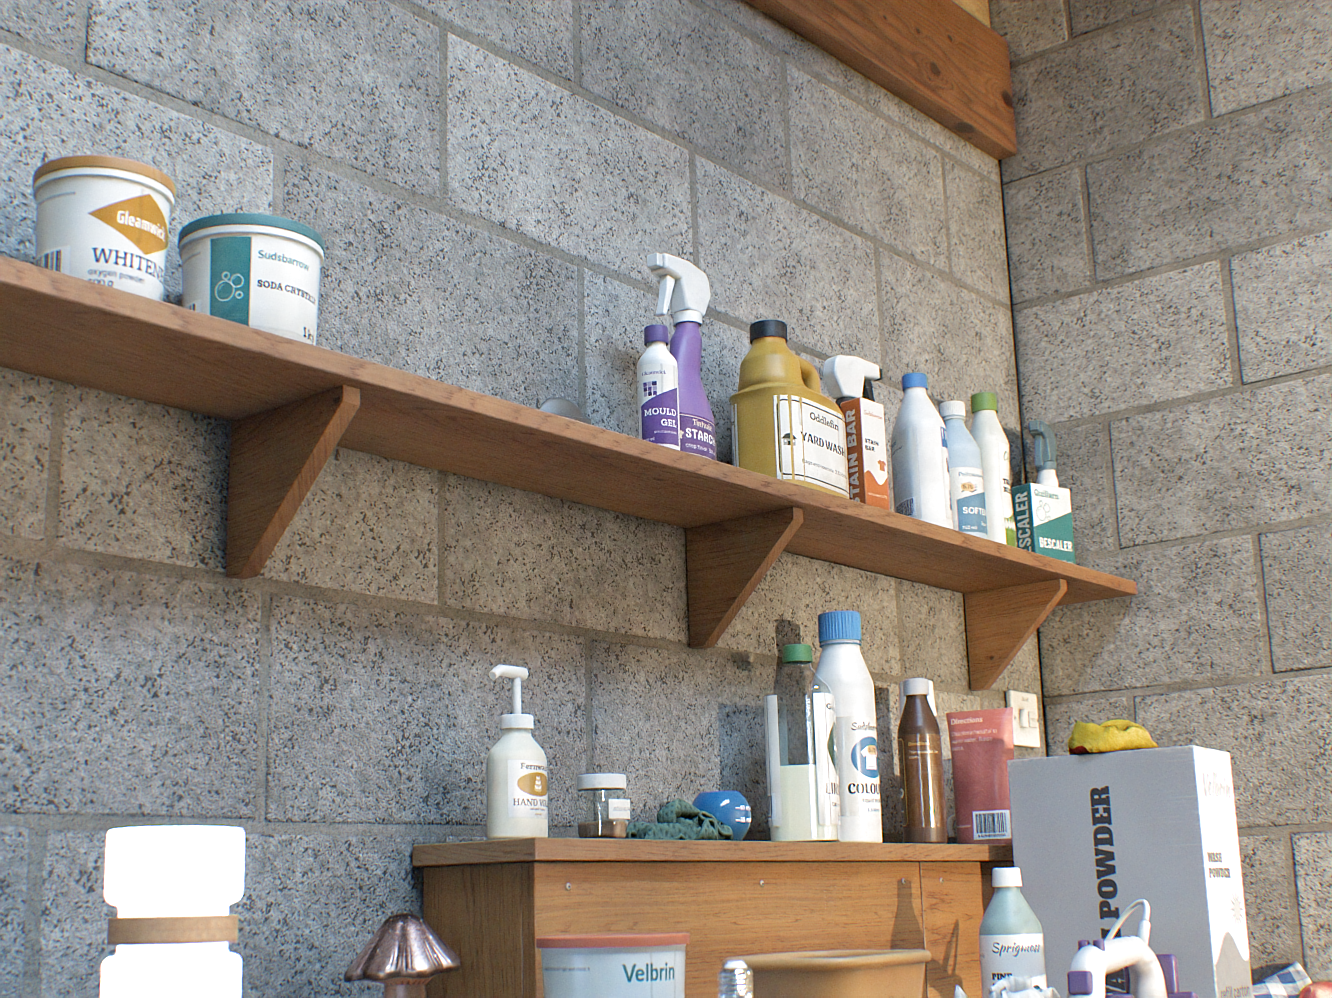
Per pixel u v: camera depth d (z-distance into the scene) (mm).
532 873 1595
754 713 2162
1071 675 2747
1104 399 2788
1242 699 2561
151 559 1513
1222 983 2013
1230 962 2045
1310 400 2567
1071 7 2945
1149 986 1862
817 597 2318
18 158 1474
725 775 2095
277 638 1604
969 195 2878
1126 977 1904
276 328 1470
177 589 1528
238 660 1566
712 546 2080
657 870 1728
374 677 1688
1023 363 2897
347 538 1692
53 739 1408
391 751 1689
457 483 1823
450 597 1786
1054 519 2621
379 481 1738
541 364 1962
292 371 1459
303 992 1559
